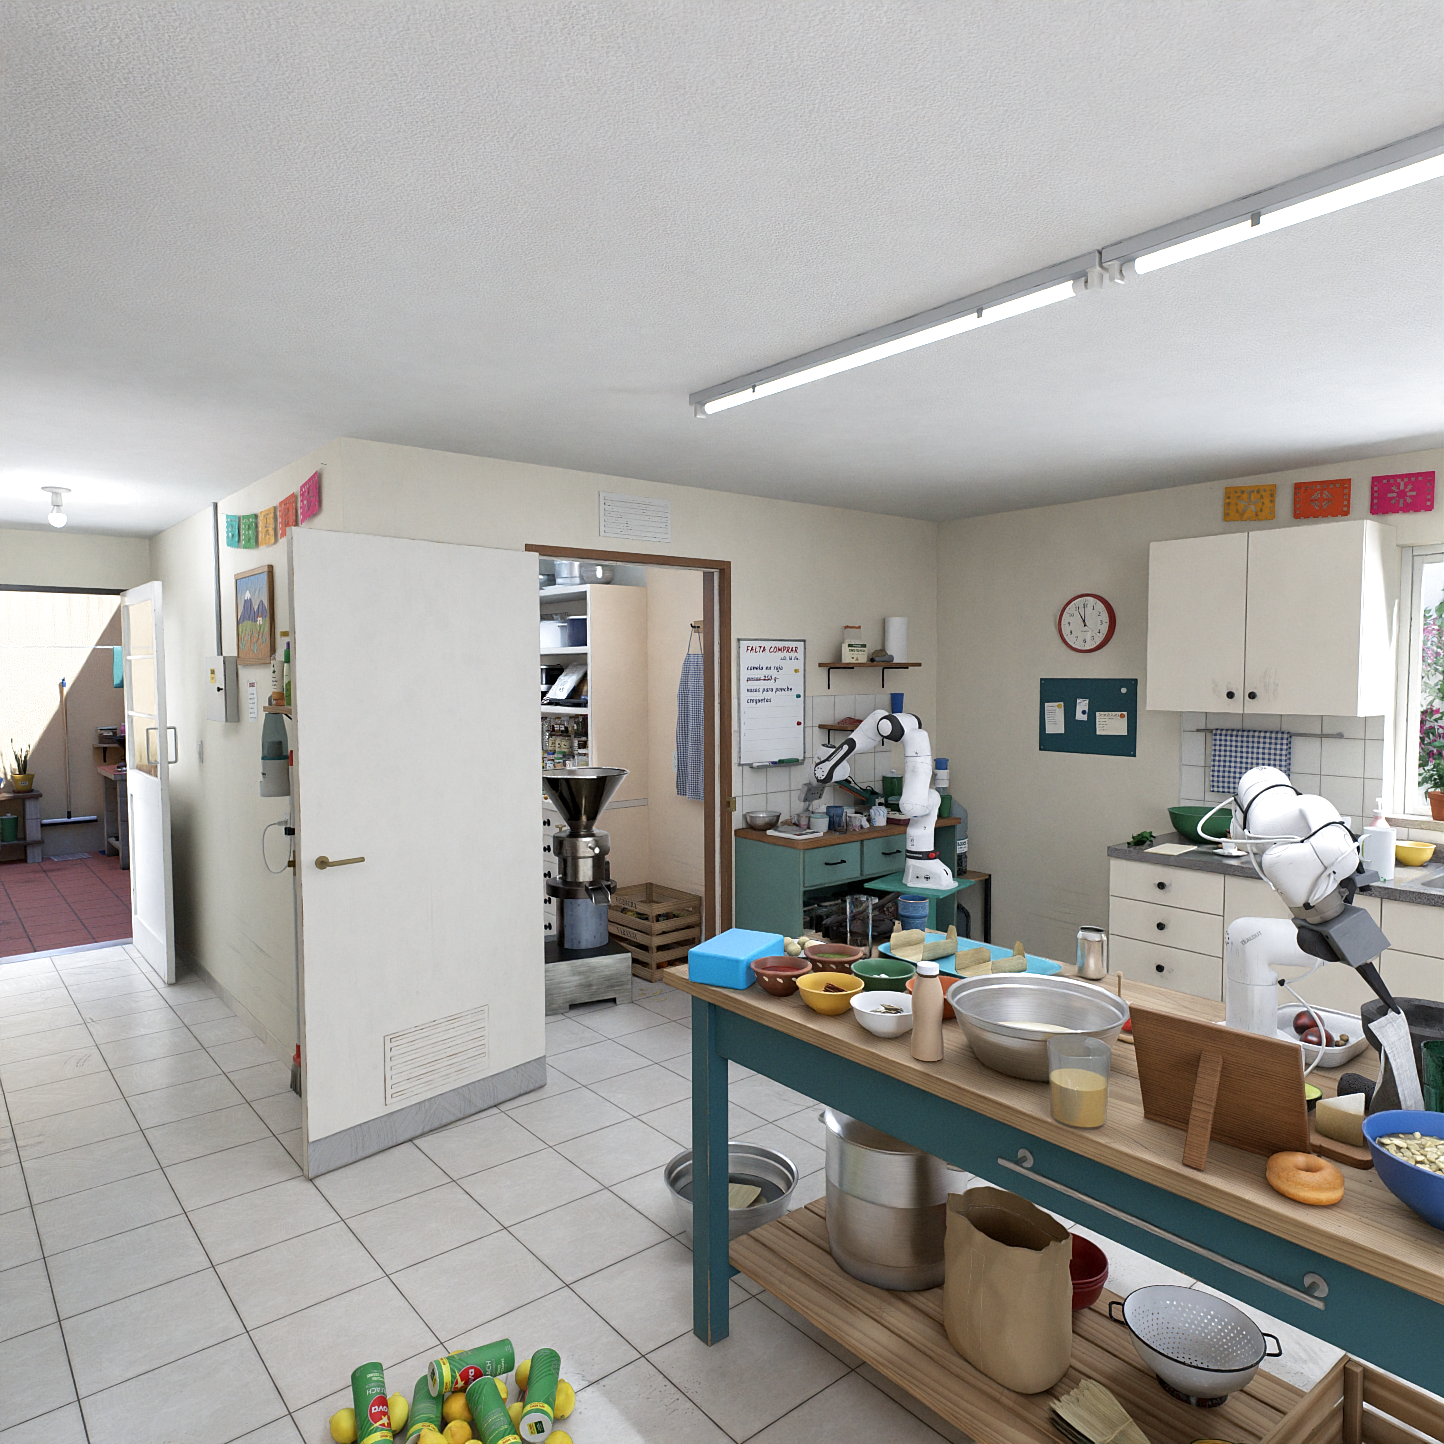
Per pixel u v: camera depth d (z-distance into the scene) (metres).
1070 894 4.830
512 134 1.470
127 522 5.280
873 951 2.565
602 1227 2.910
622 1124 3.564
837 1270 2.368
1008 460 3.783
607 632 5.496
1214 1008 2.132
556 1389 2.145
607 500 4.020
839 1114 2.422
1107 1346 2.104
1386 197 1.687
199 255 1.896
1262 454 3.709
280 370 2.617
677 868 5.527
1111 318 2.254
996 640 5.100
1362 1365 1.808
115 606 9.077
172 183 1.618
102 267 1.953
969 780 5.263
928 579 5.332
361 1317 2.516
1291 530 3.704
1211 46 1.274
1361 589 3.536
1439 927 3.171
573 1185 3.147
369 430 3.270
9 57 1.290
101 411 3.029
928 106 1.402
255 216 1.734
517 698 3.719
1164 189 1.650
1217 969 3.711
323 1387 2.274
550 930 5.619
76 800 8.947
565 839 4.880
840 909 4.834
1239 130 1.472
